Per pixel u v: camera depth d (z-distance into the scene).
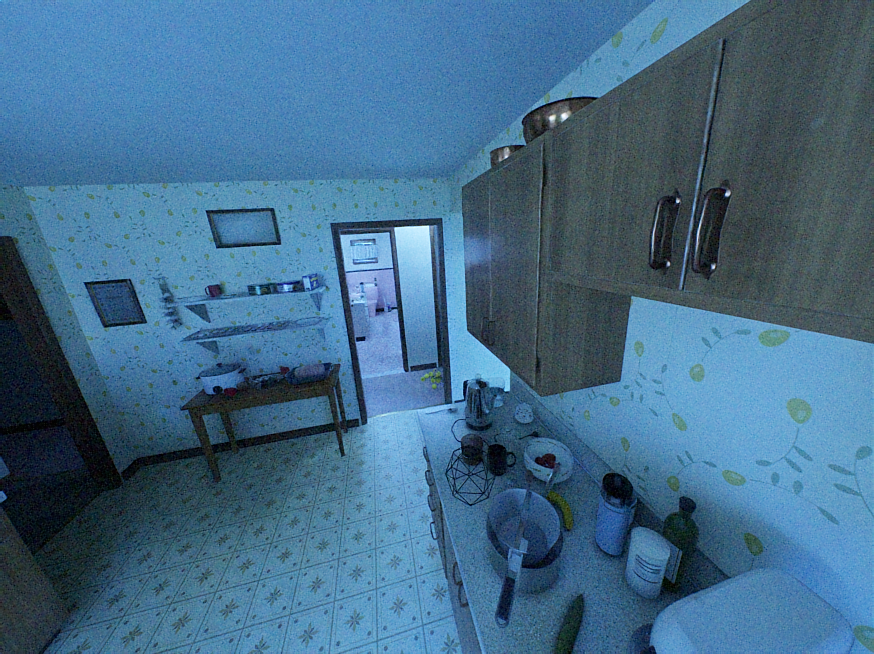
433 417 1.604
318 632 1.422
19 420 3.292
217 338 2.258
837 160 0.278
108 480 2.365
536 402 1.520
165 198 2.199
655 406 0.858
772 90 0.316
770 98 0.318
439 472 1.219
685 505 0.707
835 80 0.272
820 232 0.294
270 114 1.200
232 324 2.539
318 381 2.467
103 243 2.180
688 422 0.767
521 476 1.172
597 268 0.602
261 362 2.680
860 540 0.492
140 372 2.464
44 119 1.102
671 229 0.442
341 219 2.527
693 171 0.404
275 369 2.726
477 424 1.446
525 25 0.781
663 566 0.721
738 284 0.369
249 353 2.628
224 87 0.982
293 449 2.761
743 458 0.652
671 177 0.434
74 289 2.210
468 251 1.399
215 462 2.391
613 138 0.525
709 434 0.718
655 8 0.718
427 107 1.230
